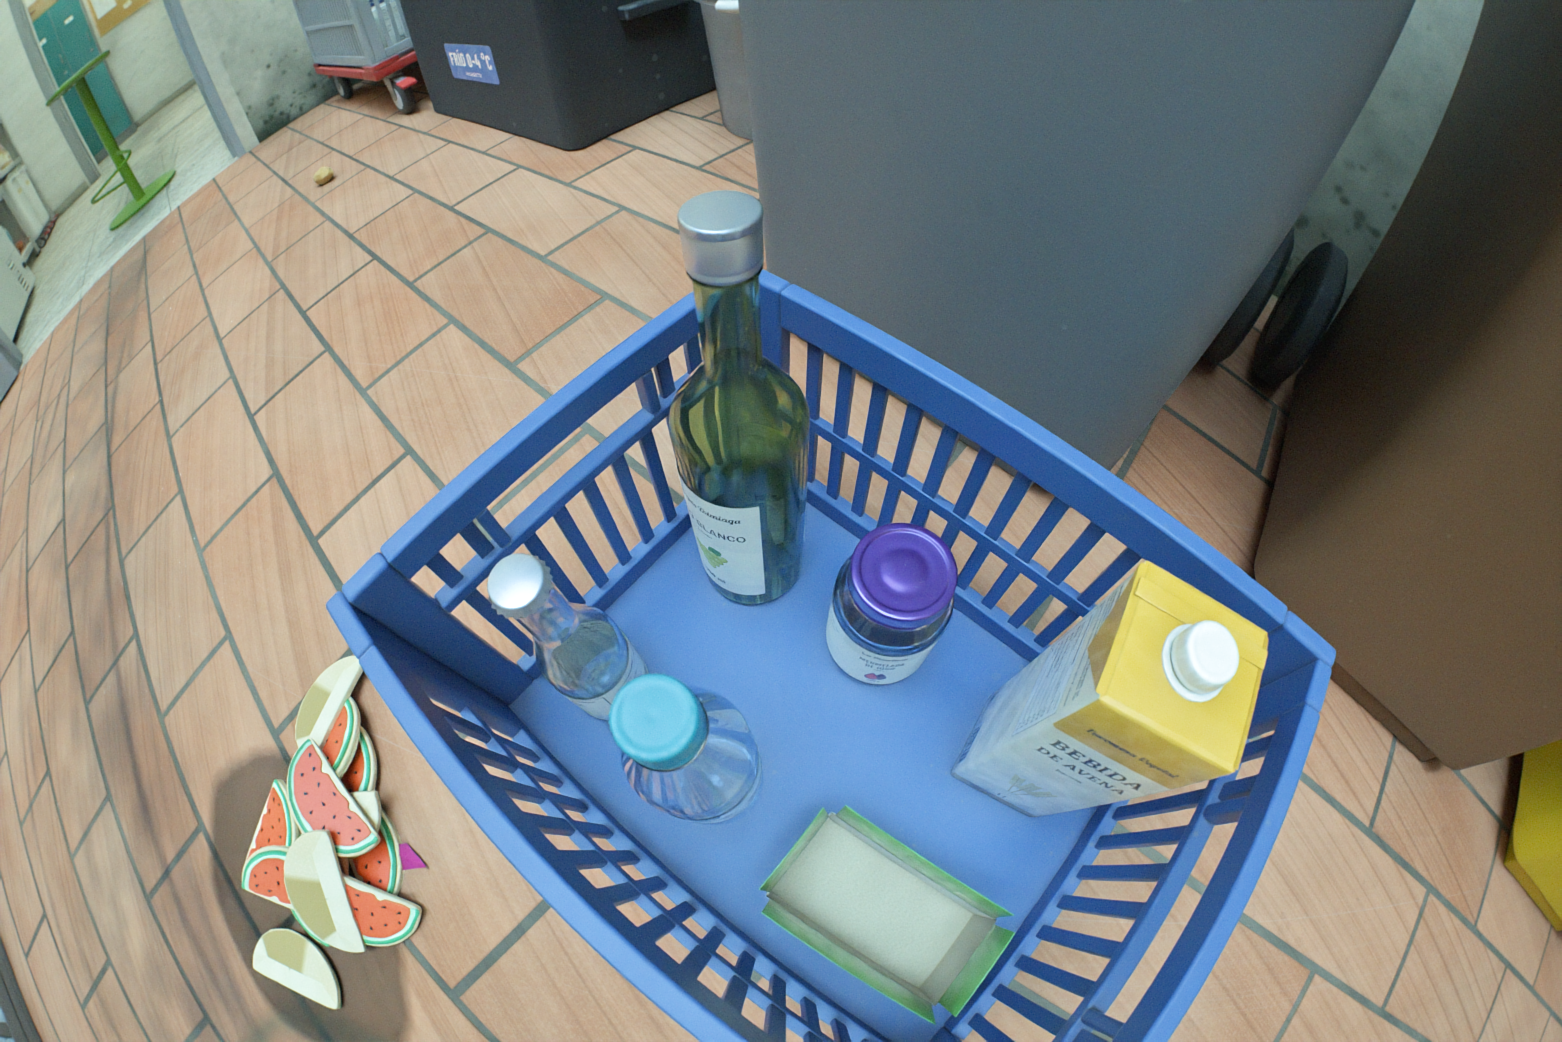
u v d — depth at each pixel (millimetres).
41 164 1342
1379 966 286
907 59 292
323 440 566
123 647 435
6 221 1068
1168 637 208
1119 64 214
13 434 643
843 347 331
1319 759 396
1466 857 314
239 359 649
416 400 588
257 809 374
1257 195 214
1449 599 274
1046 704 260
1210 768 189
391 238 758
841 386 367
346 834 344
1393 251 351
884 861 368
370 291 693
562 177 808
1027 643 419
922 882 360
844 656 397
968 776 371
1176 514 518
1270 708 245
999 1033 254
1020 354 416
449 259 715
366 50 851
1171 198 251
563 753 402
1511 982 207
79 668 415
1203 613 212
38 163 1313
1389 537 297
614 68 779
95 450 586
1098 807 377
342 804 354
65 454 590
